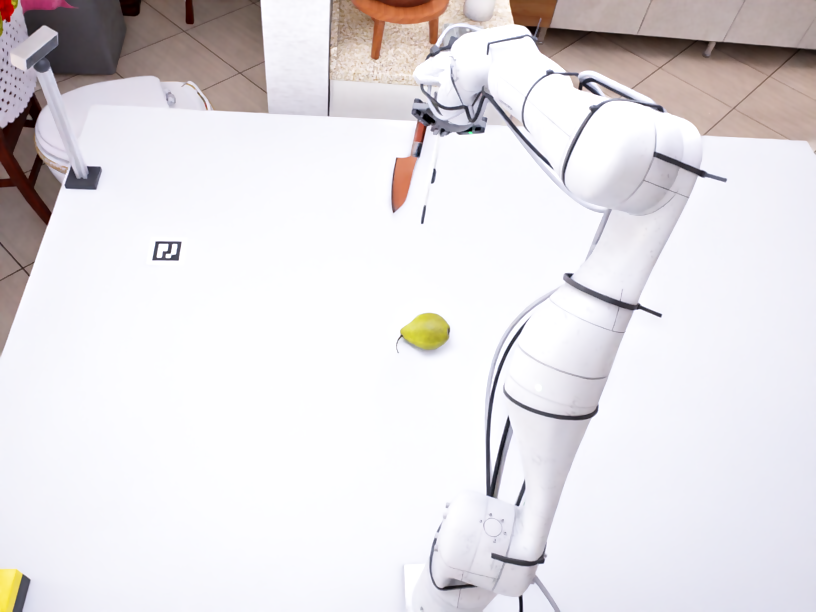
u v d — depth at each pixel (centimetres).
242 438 107.8
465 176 149.9
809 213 154.1
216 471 104.1
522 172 152.7
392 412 113.2
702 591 100.6
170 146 146.2
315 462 106.6
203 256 129.0
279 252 131.5
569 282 62.8
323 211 139.2
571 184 58.5
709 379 123.8
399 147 153.5
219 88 296.4
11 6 185.4
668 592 100.0
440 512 103.8
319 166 147.1
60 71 288.6
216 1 336.9
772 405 121.7
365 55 168.3
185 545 97.1
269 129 152.7
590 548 102.8
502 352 122.7
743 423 118.9
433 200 144.4
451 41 103.2
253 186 141.5
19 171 213.3
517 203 146.5
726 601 100.1
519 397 63.8
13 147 211.9
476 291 130.6
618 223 63.1
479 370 119.9
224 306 122.6
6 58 188.6
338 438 109.4
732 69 347.2
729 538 106.0
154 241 130.0
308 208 139.3
